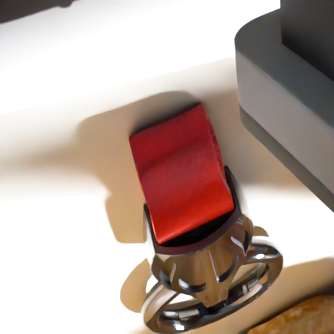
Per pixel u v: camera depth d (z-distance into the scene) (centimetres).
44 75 10.6
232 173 14.7
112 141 12.7
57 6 9.7
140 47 10.9
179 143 12.2
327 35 7.1
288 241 18.4
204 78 12.3
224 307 19.0
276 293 20.8
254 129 8.1
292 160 7.4
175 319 18.5
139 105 12.2
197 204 13.0
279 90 7.3
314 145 7.0
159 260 14.4
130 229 15.2
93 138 12.4
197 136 12.3
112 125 12.3
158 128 12.4
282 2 7.7
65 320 17.3
